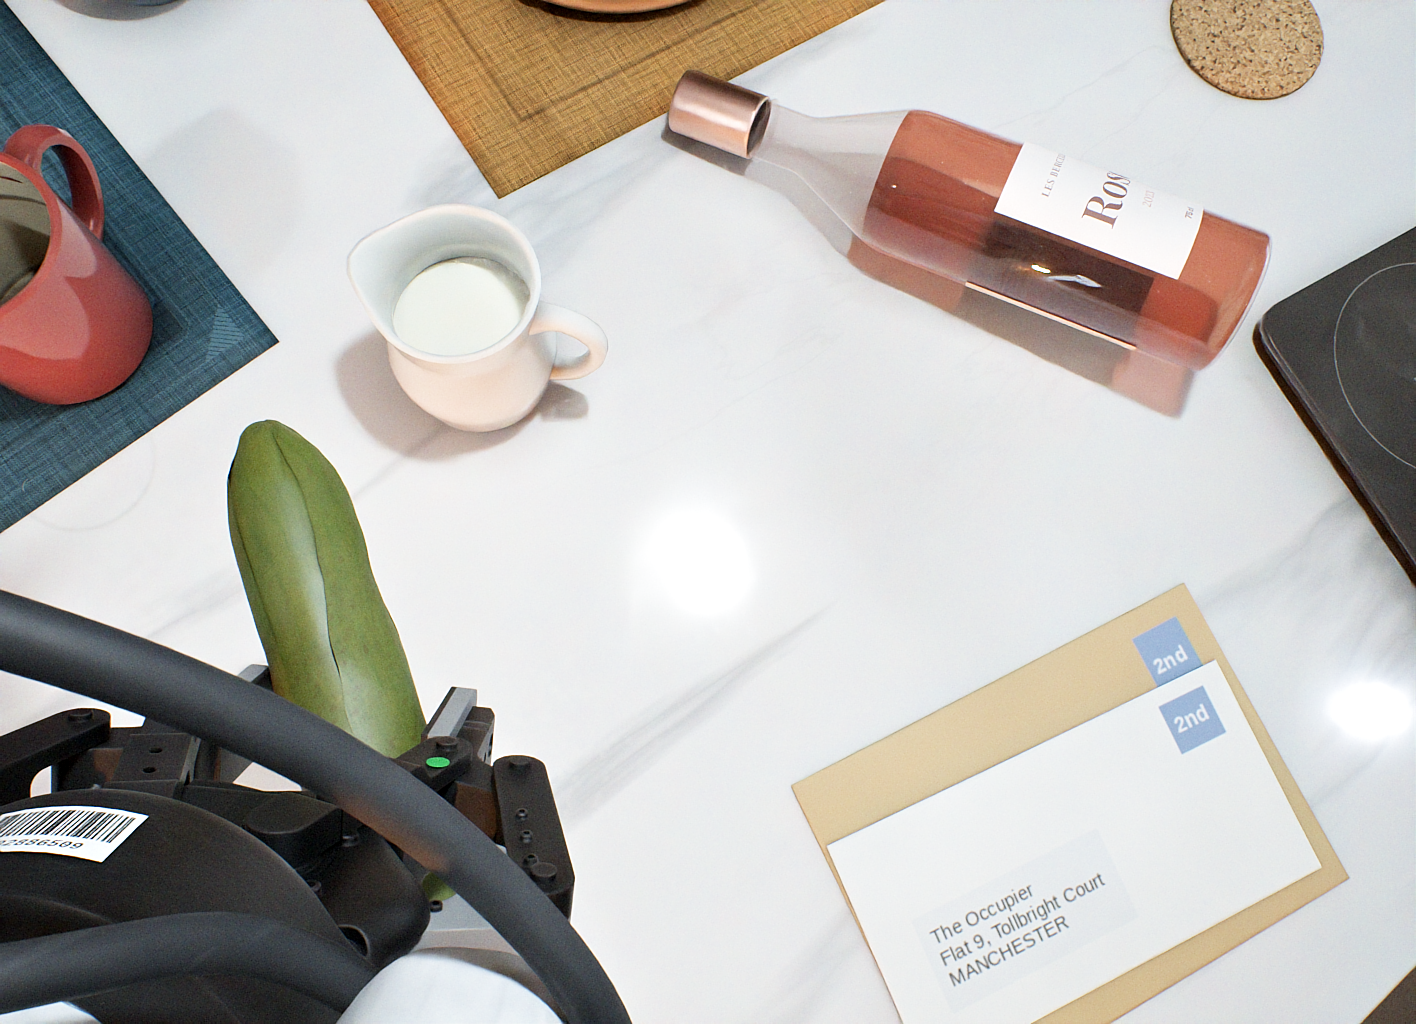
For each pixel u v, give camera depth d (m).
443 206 0.430
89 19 0.543
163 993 0.123
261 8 0.554
